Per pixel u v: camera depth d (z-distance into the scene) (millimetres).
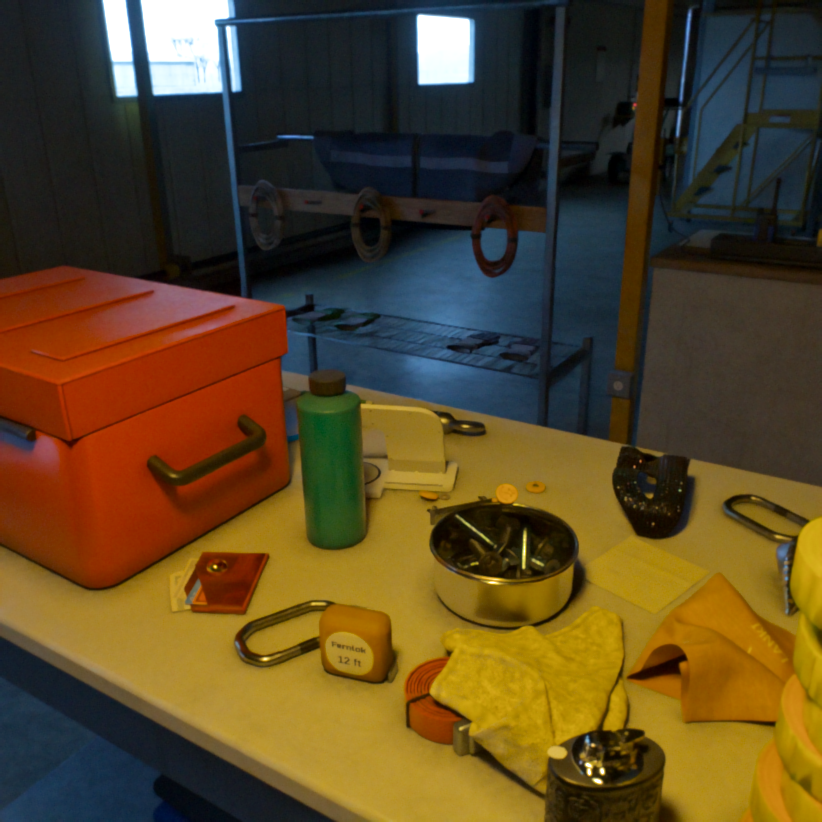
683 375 2550
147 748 892
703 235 2771
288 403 1416
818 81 7342
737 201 8044
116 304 1062
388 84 7415
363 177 3260
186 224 5721
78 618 861
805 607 459
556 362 4368
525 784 652
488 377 4171
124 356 863
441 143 3046
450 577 834
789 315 2324
